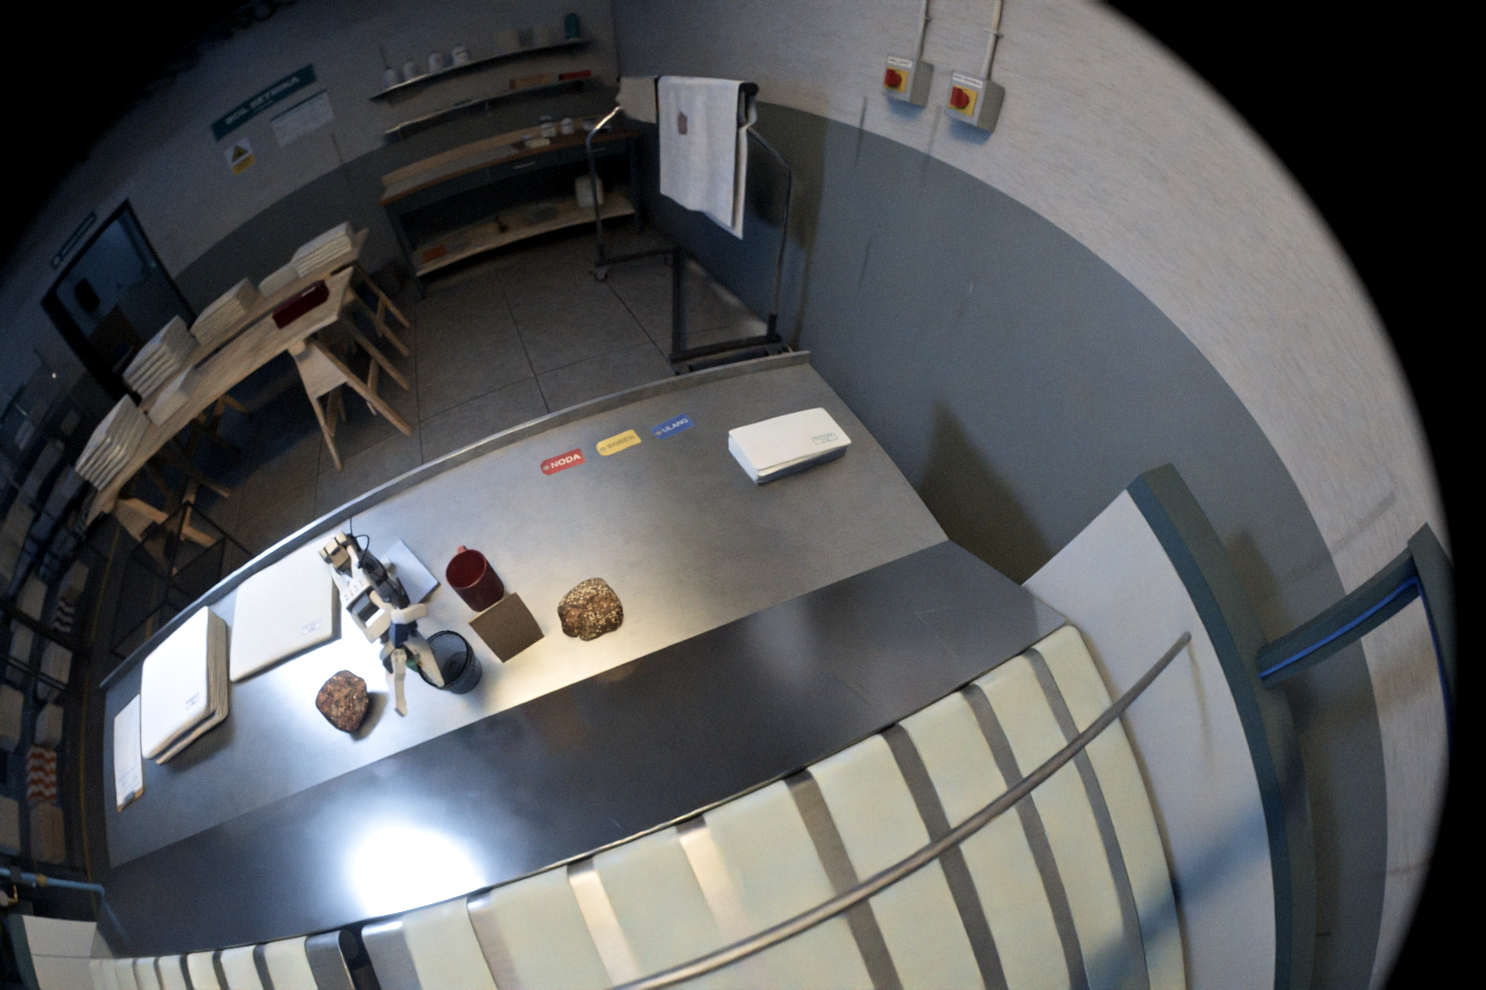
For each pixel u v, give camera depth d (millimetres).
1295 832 240
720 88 772
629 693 765
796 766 598
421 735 786
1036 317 805
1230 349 335
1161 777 529
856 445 992
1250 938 276
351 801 703
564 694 796
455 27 802
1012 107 379
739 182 1099
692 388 1061
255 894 569
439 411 1932
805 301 1708
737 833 557
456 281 2466
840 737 615
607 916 527
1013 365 969
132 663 844
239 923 522
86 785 1282
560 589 876
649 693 756
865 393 1681
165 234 938
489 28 912
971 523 1445
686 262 2384
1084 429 849
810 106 896
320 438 1951
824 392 1056
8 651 1047
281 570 899
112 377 1510
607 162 2301
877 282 1274
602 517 929
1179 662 463
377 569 764
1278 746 292
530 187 2349
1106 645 615
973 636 688
